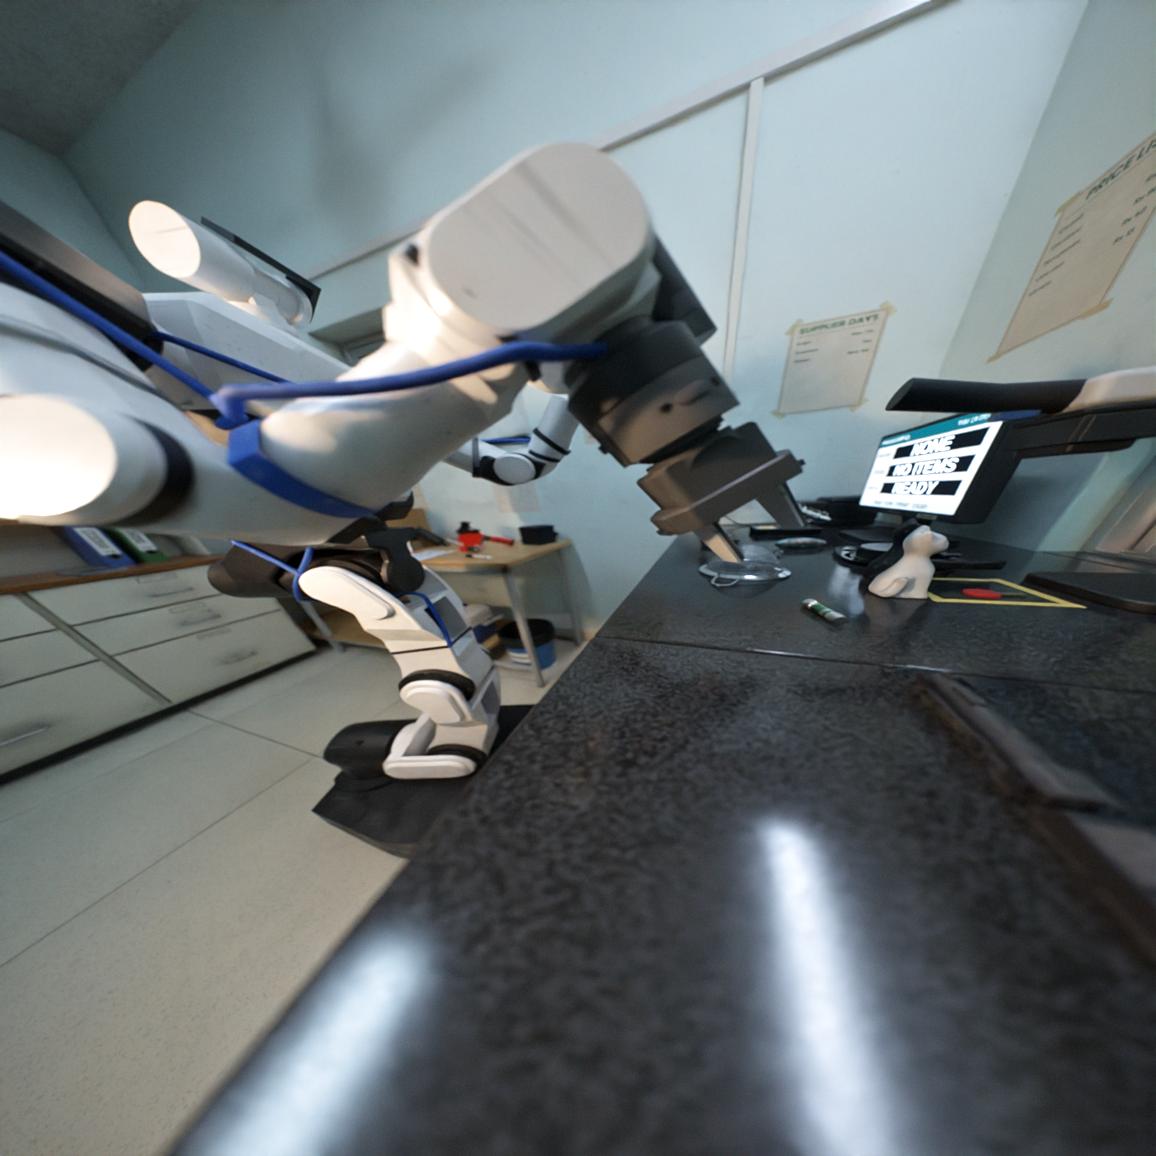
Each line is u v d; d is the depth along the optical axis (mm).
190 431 192
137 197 1166
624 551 1363
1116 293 441
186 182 1087
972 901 96
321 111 881
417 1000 83
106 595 1089
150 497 133
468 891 106
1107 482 449
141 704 1179
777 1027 76
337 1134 66
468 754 725
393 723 805
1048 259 543
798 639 264
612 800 134
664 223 800
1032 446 278
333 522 189
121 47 907
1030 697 182
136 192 1157
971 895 98
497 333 134
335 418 150
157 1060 469
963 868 104
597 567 1453
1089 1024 74
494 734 812
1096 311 463
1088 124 501
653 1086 69
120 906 659
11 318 153
